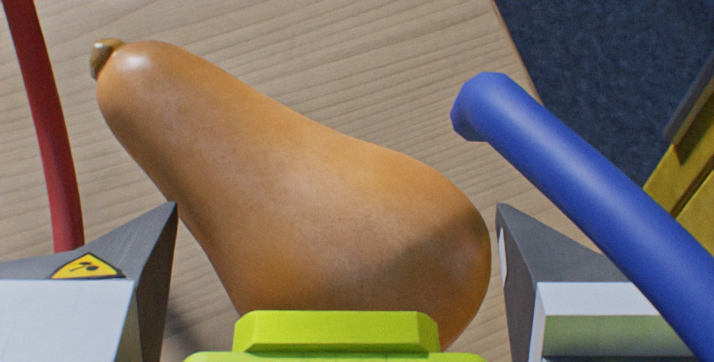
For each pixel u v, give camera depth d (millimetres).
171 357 484
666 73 1561
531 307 242
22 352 214
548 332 228
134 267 243
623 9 1597
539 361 233
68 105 526
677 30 1587
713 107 581
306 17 547
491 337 490
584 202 115
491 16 549
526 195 515
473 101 133
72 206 484
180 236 504
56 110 486
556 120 124
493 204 513
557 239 266
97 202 509
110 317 224
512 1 1597
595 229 113
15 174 513
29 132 521
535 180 122
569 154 119
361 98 531
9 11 476
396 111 529
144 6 547
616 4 1600
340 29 545
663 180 669
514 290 265
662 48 1575
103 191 511
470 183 517
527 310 247
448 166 520
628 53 1571
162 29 542
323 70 536
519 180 518
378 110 529
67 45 538
